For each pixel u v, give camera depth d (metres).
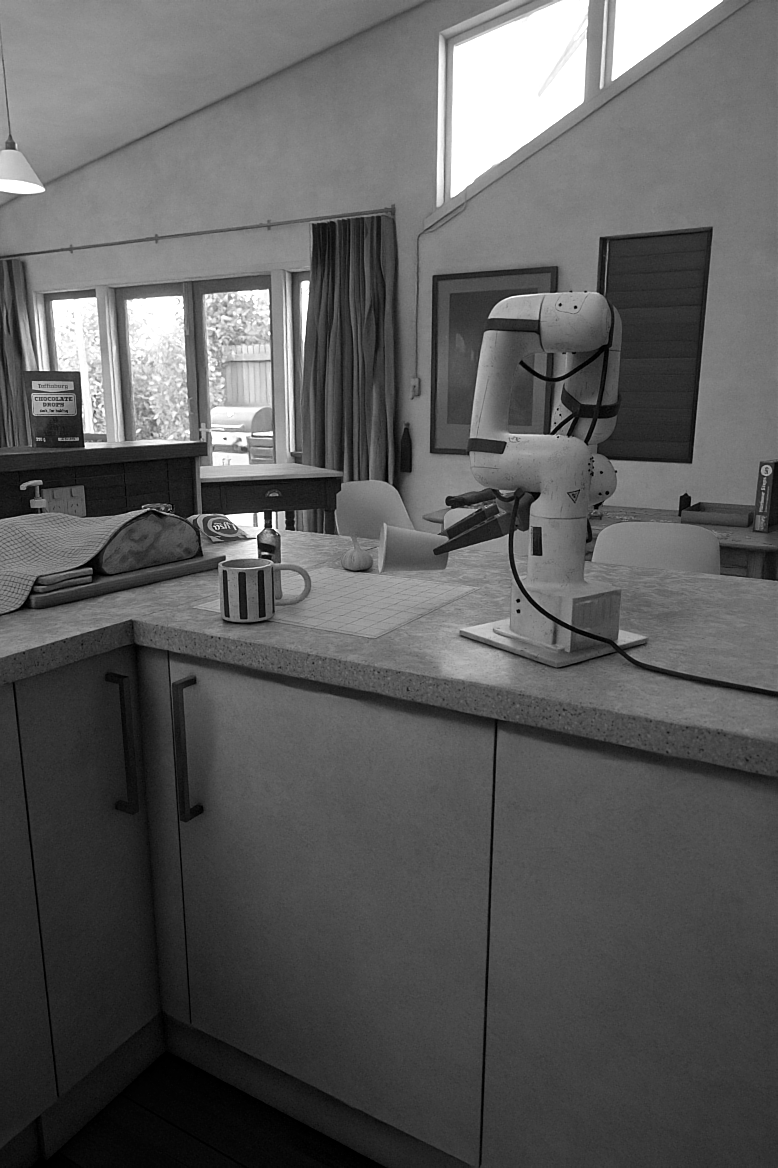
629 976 0.993
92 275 6.452
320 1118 1.395
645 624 1.264
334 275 5.300
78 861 1.266
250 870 1.287
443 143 4.925
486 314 4.907
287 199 5.446
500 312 1.138
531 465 1.103
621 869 0.970
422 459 5.331
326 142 5.222
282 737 1.197
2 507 1.792
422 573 1.624
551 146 4.548
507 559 1.772
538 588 1.126
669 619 1.294
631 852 0.960
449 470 5.250
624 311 4.602
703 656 1.107
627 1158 1.046
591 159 4.458
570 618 1.080
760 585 1.538
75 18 4.410
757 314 4.210
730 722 0.880
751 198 4.121
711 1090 0.969
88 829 1.276
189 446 2.227
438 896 1.113
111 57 4.838
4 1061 1.190
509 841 1.040
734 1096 0.956
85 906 1.290
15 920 1.177
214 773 1.284
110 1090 1.457
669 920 0.953
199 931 1.378
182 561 1.604
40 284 6.761
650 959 0.975
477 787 1.048
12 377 6.915
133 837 1.364
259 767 1.233
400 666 1.057
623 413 4.717
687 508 3.466
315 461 5.576
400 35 4.846
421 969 1.154
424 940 1.141
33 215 6.643
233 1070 1.486
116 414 6.666
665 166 4.285
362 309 5.198
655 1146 1.022
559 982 1.045
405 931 1.154
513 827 1.033
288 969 1.289
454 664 1.067
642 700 0.943
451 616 1.303
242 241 5.689
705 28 4.060
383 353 5.197
